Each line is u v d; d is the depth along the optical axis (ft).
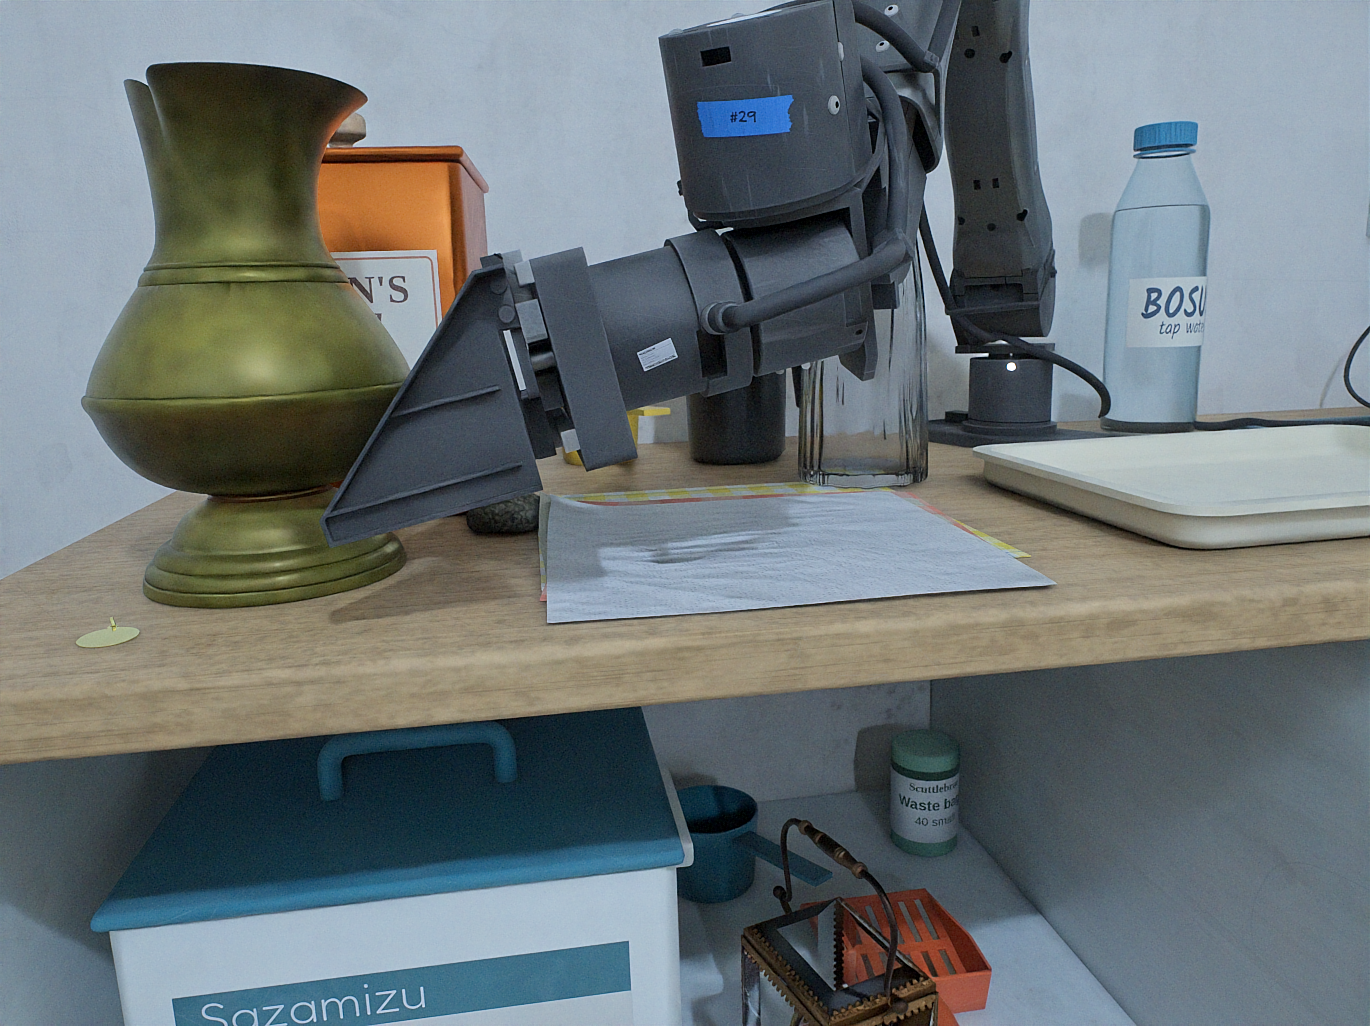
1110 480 1.885
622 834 1.529
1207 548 1.390
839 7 1.106
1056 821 2.312
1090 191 2.812
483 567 1.434
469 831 1.552
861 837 2.782
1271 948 1.635
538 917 1.467
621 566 1.362
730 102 1.049
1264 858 1.638
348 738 1.658
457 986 1.467
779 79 1.038
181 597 1.276
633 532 1.570
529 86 2.523
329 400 1.239
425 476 1.066
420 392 1.051
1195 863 1.817
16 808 1.373
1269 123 2.857
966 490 1.901
